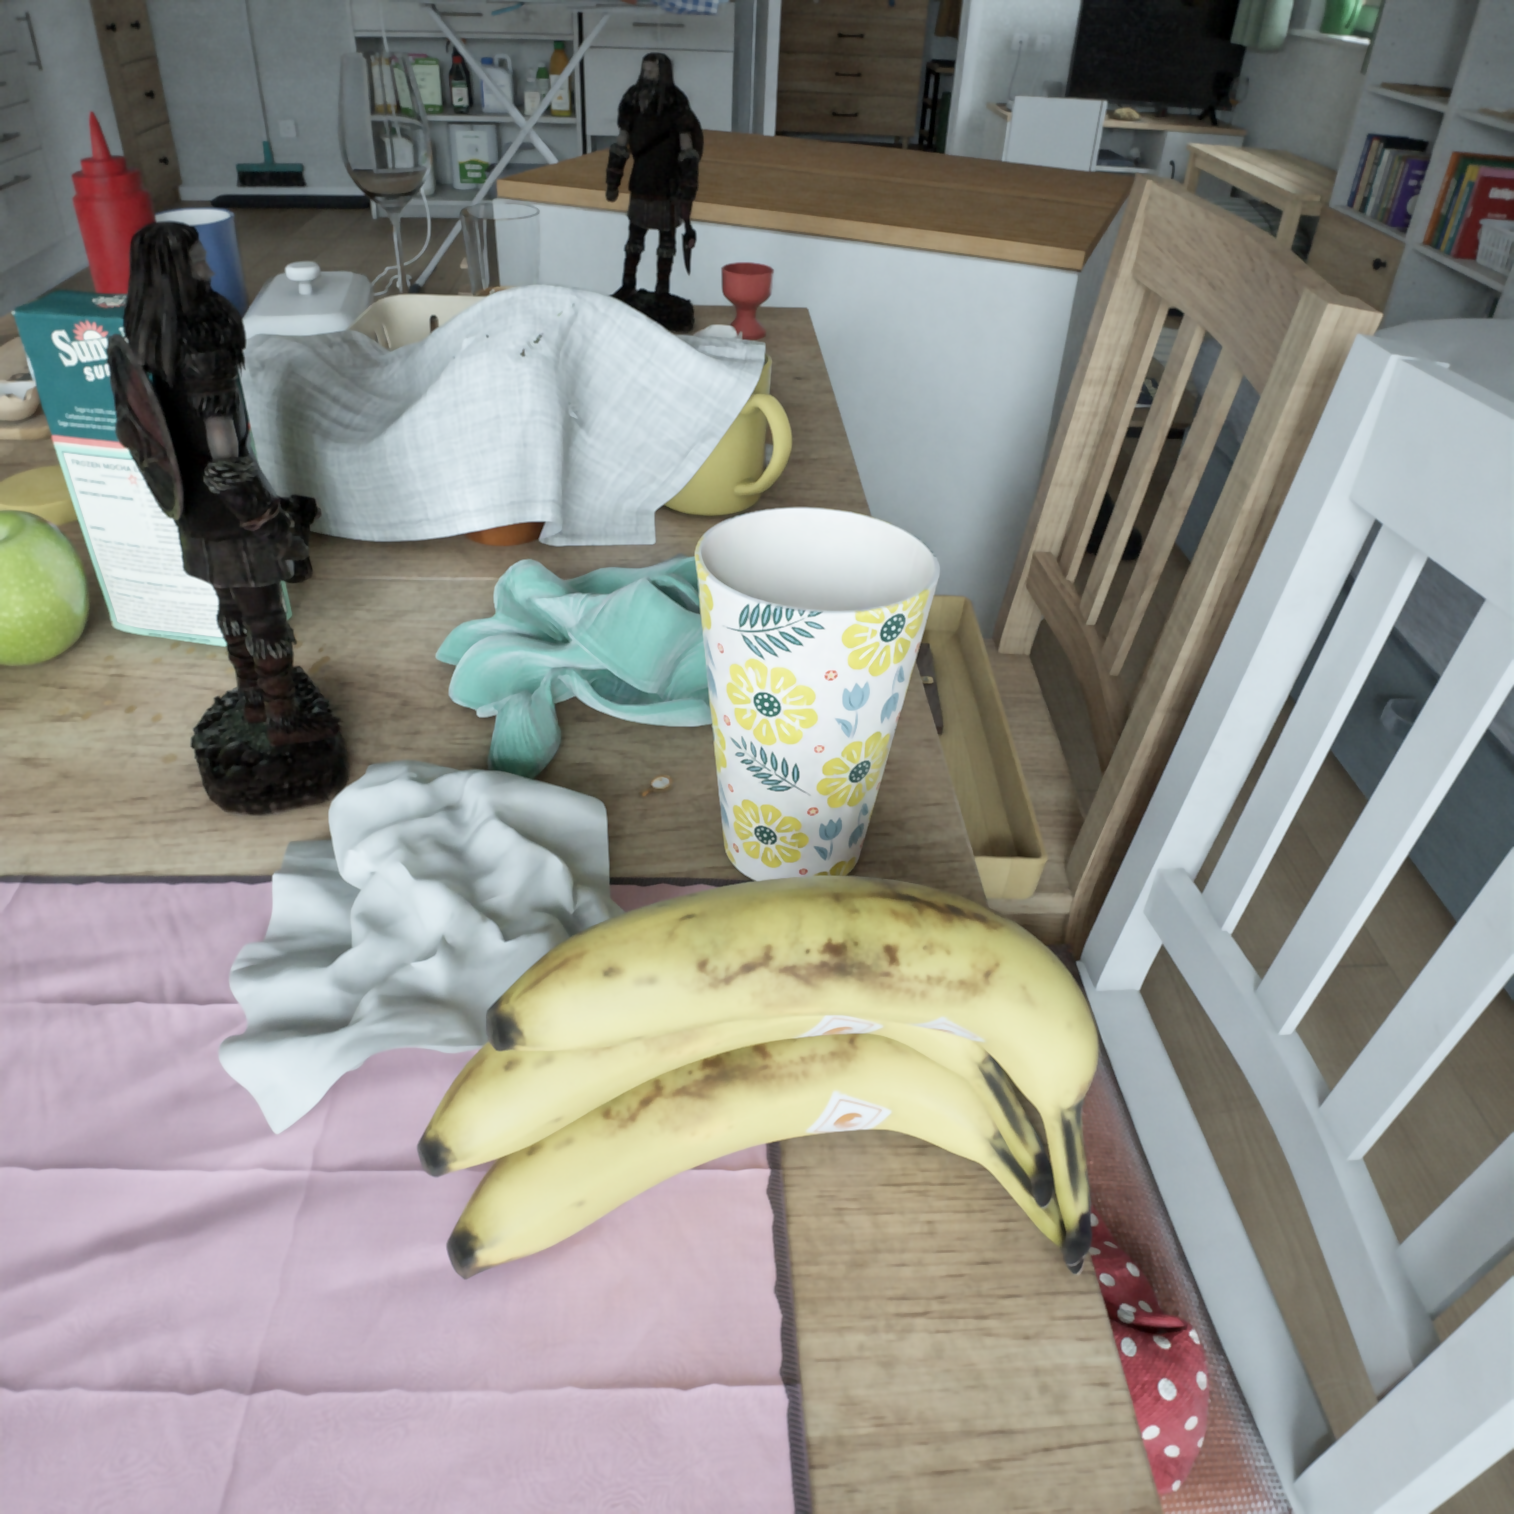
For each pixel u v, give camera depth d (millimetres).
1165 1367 522
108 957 430
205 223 995
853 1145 379
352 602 653
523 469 651
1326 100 4099
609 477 738
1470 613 1422
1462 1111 1298
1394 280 3219
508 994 300
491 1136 313
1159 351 3603
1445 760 537
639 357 699
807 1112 359
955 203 1464
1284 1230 1171
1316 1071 627
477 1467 293
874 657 401
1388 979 1464
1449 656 1460
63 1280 327
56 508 715
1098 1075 728
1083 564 2379
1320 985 624
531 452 649
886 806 523
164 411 427
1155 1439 510
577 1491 289
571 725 565
